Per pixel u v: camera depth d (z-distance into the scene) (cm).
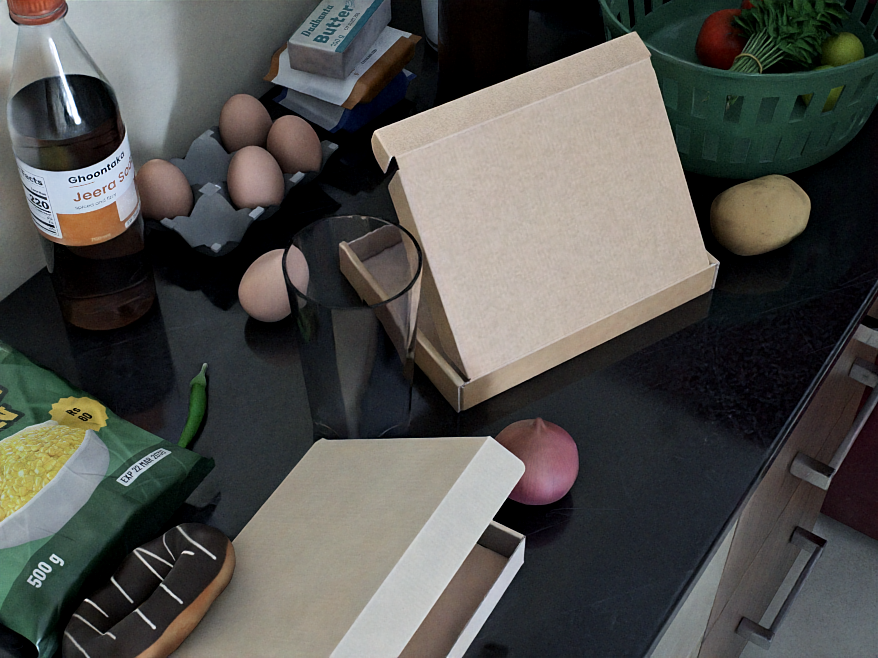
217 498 85.0
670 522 84.0
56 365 92.7
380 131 85.0
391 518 72.5
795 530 153.4
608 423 89.5
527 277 89.4
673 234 94.3
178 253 100.6
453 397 89.4
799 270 99.9
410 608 67.7
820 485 123.4
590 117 90.5
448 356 89.6
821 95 98.6
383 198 105.2
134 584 76.6
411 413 90.0
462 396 88.9
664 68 98.4
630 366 93.1
